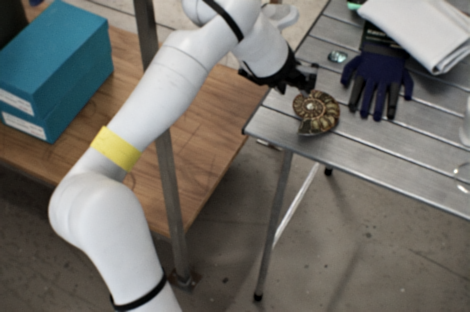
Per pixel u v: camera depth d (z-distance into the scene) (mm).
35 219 2092
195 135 1973
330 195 2121
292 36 2519
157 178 1891
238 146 1948
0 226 2079
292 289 1943
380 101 1356
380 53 1435
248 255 2008
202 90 2070
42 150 1954
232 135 1970
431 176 1281
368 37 1484
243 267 1986
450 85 1416
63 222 898
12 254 2023
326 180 2153
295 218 2076
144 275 928
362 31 1505
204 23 989
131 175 1898
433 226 2049
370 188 2132
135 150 963
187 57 941
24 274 1984
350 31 1505
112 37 2210
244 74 1222
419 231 2040
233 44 983
